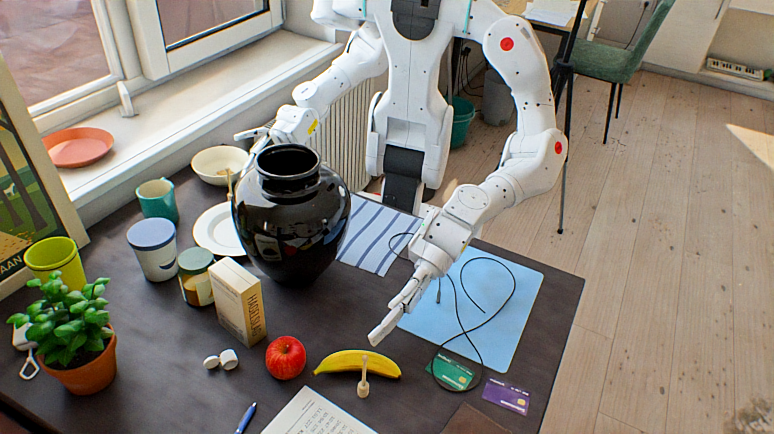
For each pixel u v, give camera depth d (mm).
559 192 2867
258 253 1041
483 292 1207
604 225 2670
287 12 2054
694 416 1855
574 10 2988
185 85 1668
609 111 3222
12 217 1068
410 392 994
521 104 1242
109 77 1522
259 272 1204
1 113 1005
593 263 2439
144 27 1485
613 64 3133
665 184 3013
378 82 2504
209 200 1392
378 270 1237
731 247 2612
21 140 1049
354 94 2088
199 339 1049
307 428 922
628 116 3654
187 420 917
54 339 834
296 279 1111
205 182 1451
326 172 1098
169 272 1154
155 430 899
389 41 1264
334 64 1548
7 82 1000
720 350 2096
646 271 2425
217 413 931
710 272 2455
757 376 2012
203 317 1092
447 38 1220
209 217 1311
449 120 1411
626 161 3178
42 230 1130
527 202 2771
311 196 1027
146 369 988
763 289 2393
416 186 1533
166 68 1604
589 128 3471
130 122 1470
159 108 1543
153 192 1303
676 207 2844
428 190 2753
